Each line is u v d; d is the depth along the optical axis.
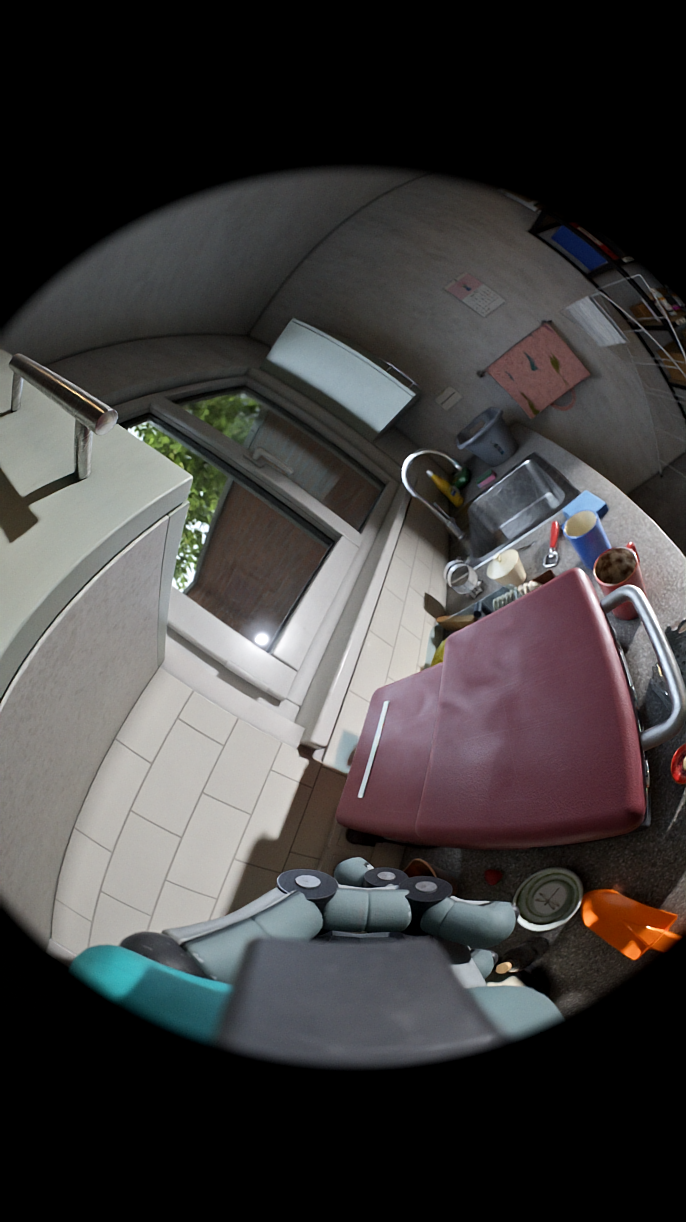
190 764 0.303
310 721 0.436
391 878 0.072
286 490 0.722
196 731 0.329
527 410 1.160
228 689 0.392
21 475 0.056
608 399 0.898
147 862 0.195
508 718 0.156
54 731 0.095
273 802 0.341
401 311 0.970
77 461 0.072
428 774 0.180
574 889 0.149
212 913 0.197
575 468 0.628
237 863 0.264
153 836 0.222
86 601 0.092
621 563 0.328
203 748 0.324
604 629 0.130
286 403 1.042
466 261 0.554
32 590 0.057
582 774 0.094
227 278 0.574
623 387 0.772
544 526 0.645
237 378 0.929
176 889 0.194
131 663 0.207
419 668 0.652
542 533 0.639
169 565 0.174
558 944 0.097
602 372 0.786
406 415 1.499
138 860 0.189
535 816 0.100
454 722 0.192
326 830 0.360
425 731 0.250
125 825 0.206
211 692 0.374
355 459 1.182
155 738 0.290
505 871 0.250
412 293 0.852
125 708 0.255
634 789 0.066
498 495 1.072
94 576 0.092
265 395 1.018
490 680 0.189
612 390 0.837
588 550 0.410
